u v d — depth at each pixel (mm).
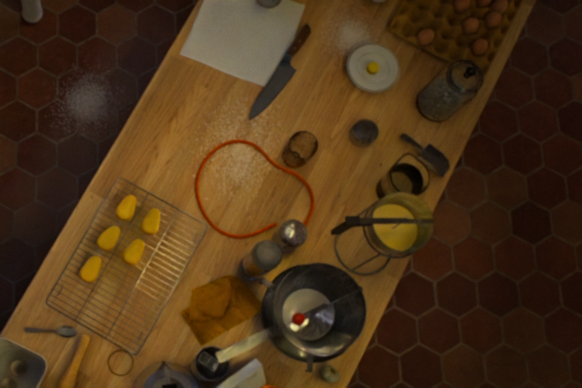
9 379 1880
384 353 2810
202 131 2028
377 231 1770
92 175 2944
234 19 2094
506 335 2825
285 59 2055
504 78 3034
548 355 2811
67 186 2935
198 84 2055
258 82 2055
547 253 2890
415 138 2027
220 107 2042
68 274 1948
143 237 1968
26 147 2966
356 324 1755
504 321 2836
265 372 1900
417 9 2078
